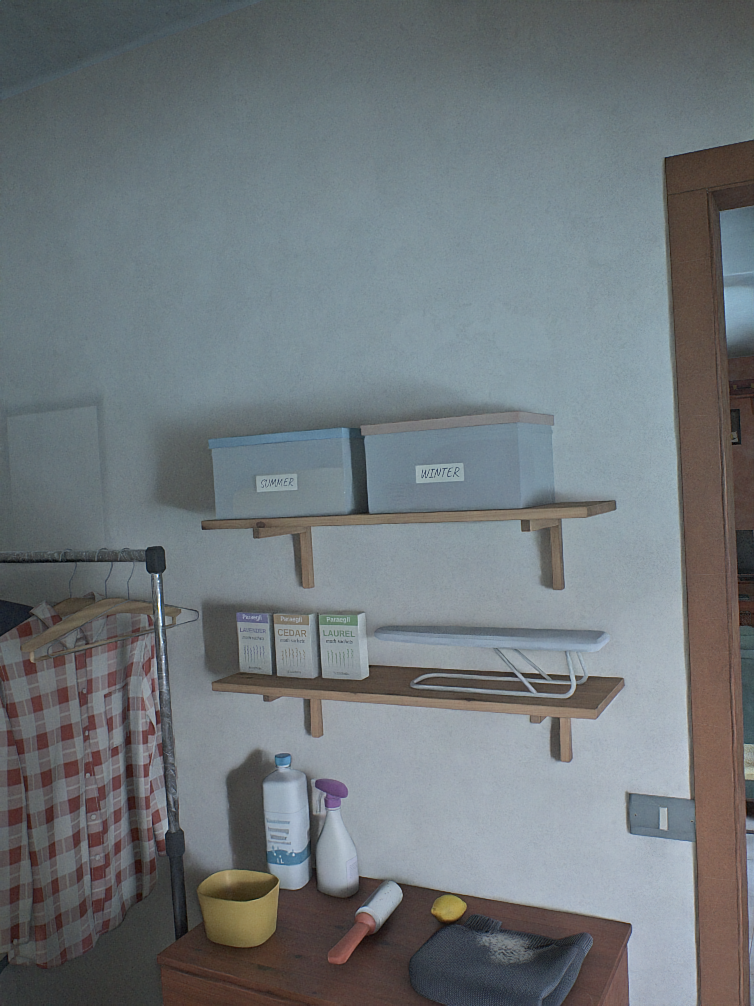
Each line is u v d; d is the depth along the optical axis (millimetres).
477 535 1669
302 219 1811
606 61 1510
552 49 1552
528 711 1408
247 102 1860
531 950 1453
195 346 1957
